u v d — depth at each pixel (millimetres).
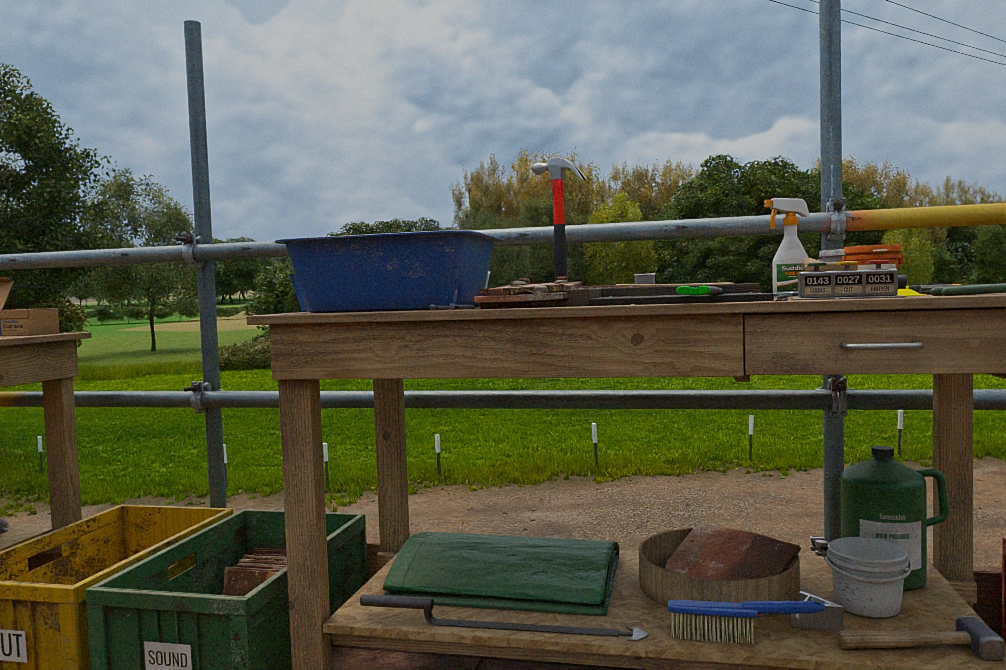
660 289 1582
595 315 1341
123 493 13289
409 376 1442
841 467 1890
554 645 1436
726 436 16727
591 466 14227
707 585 1516
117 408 24266
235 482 13960
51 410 2232
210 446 2282
